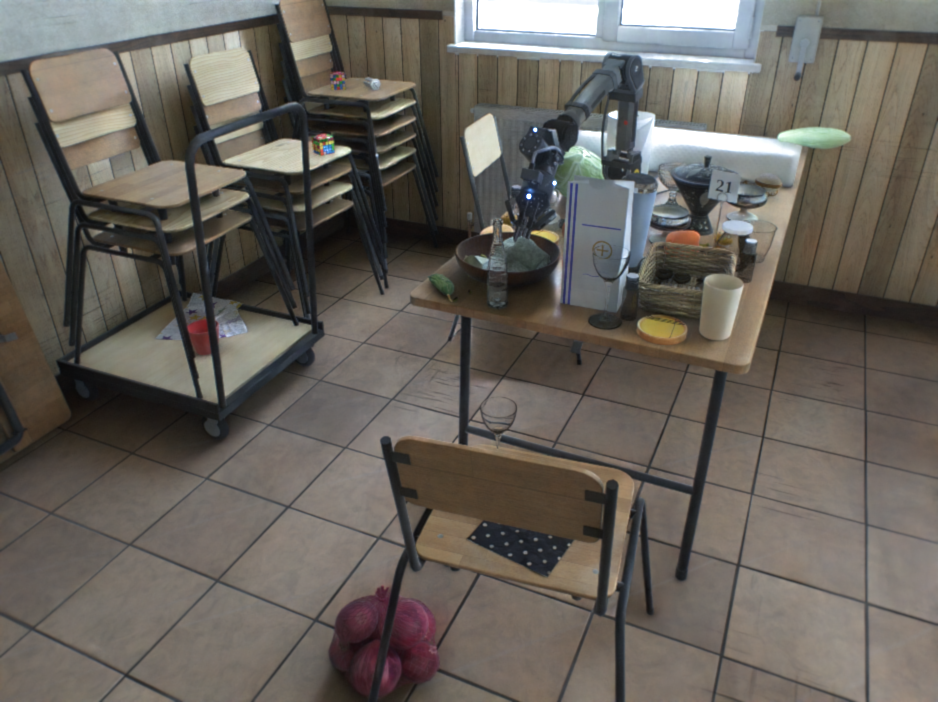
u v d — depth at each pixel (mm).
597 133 2553
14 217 2384
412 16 3417
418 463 1146
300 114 2329
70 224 2307
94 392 2618
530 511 1143
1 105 2273
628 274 1557
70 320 2476
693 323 1577
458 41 3417
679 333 1510
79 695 1652
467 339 1914
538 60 3275
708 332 1505
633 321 1586
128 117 2483
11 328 2359
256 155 2926
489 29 3426
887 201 2951
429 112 3609
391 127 3297
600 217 1534
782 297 3296
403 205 3919
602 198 1513
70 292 2428
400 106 3320
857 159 2927
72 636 1787
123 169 2727
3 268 2326
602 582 1209
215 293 3128
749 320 1586
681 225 1890
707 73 3012
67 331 2651
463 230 3828
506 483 1112
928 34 2646
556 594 1887
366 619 1623
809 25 2745
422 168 3636
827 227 3089
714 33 3000
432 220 3781
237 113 2975
